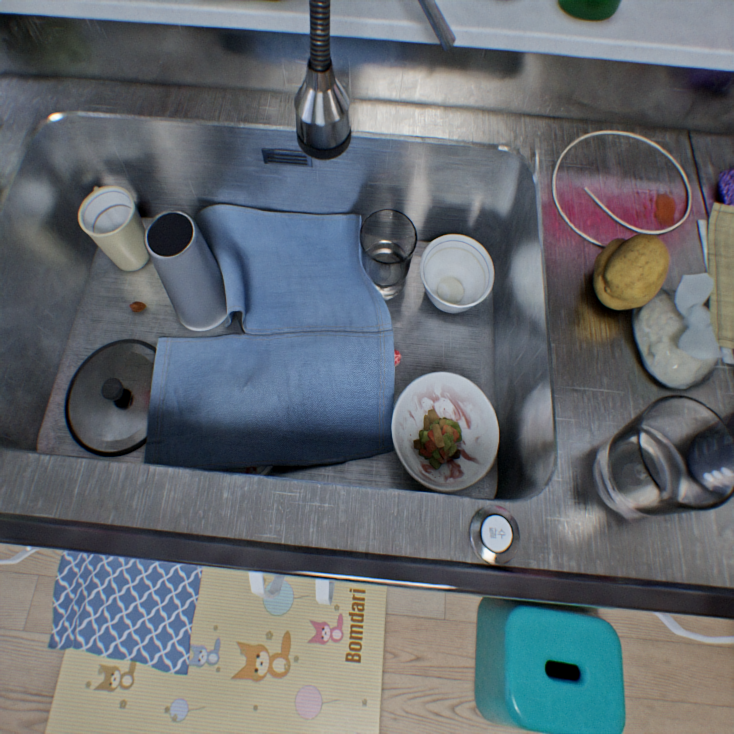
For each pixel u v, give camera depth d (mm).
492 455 613
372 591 1197
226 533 451
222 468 631
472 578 434
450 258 756
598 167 613
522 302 622
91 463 472
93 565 1193
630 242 501
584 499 466
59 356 703
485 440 642
